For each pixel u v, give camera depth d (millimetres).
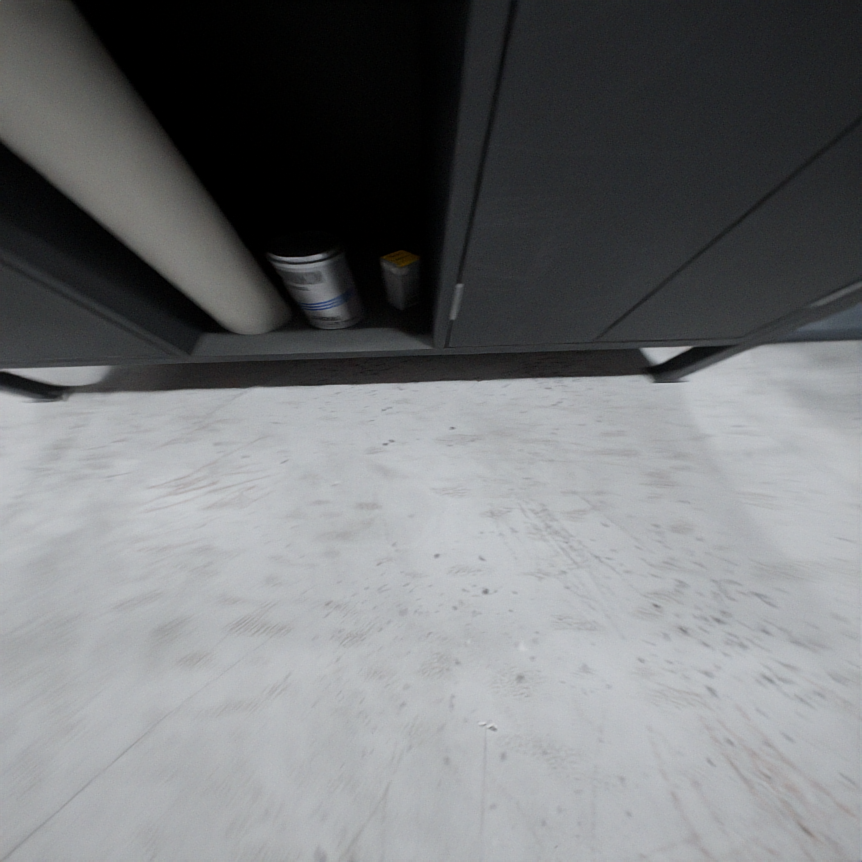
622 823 212
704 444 402
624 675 261
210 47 310
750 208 176
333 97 352
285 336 366
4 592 315
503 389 474
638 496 360
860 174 158
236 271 284
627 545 326
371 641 281
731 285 246
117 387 502
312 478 387
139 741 245
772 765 227
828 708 245
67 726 251
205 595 308
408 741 240
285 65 324
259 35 303
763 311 285
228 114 365
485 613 292
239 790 227
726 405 441
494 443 412
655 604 292
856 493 354
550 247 201
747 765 227
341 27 299
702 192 166
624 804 218
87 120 162
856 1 100
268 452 414
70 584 318
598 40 108
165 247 237
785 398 446
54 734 248
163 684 266
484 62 112
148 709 256
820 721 240
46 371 533
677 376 456
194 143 374
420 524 347
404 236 539
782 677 257
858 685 253
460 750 236
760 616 284
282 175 437
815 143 143
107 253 257
